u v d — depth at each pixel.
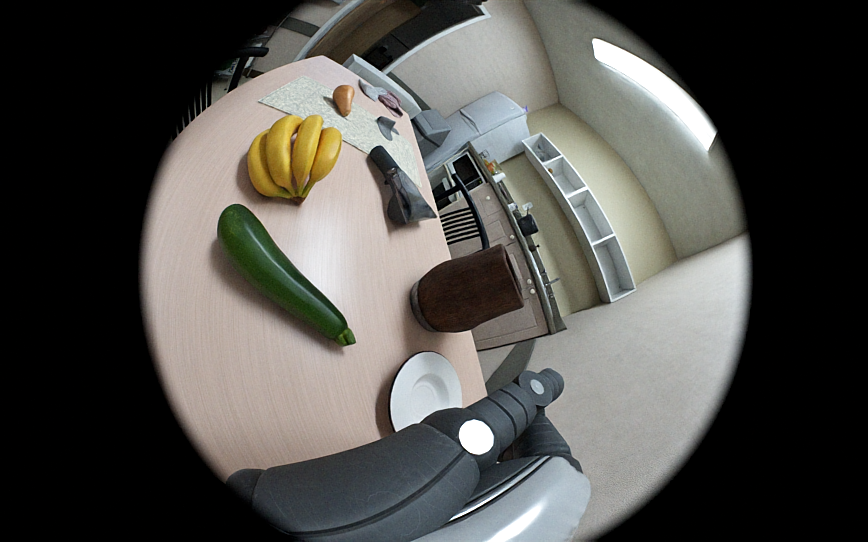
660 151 0.430
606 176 1.221
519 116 1.245
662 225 0.825
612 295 1.139
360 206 0.283
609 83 0.421
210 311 0.057
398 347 0.248
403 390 0.192
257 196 0.123
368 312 0.229
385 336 0.237
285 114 0.150
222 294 0.074
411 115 1.106
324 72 0.249
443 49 0.802
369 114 0.413
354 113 0.342
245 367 0.074
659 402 0.078
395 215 0.328
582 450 0.116
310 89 0.198
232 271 0.089
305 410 0.105
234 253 0.074
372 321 0.229
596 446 0.106
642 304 0.544
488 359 0.951
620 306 0.766
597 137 1.218
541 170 1.520
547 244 1.608
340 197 0.248
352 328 0.199
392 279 0.293
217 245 0.073
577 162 1.414
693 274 0.273
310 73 0.192
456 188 0.789
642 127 0.469
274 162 0.107
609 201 1.224
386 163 0.331
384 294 0.266
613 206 1.199
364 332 0.211
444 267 0.279
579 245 1.419
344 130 0.290
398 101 0.608
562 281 1.493
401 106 0.975
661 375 0.123
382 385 0.197
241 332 0.083
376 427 0.157
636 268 1.042
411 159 0.545
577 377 0.354
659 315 0.323
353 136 0.313
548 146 1.440
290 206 0.167
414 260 0.364
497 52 0.830
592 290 1.310
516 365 0.646
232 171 0.083
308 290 0.136
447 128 1.347
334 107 0.272
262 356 0.095
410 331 0.281
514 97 1.480
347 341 0.161
